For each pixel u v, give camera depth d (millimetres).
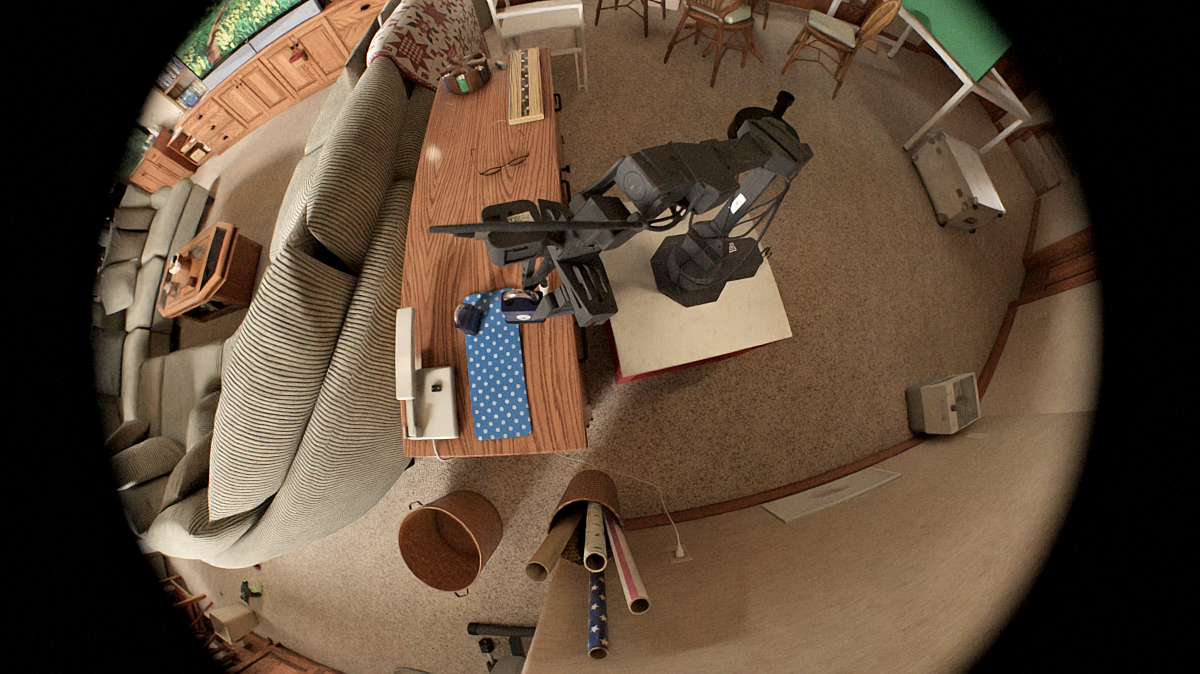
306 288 535
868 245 1430
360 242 717
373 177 683
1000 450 626
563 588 718
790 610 457
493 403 600
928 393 1077
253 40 1149
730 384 1298
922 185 1538
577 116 1652
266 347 477
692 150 263
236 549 527
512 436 585
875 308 1349
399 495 1221
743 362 1316
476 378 611
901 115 1715
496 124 767
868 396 1252
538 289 652
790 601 485
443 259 676
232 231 1175
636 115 1643
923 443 1072
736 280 790
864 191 1514
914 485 754
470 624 1039
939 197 1403
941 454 871
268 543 550
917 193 1520
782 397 1275
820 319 1346
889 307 1347
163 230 1228
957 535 410
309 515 635
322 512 692
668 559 820
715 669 356
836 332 1329
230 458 426
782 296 1376
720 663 368
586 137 1609
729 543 840
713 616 513
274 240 1022
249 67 1342
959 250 1419
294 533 610
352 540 1161
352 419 698
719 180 262
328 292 605
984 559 288
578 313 303
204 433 764
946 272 1384
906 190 1523
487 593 1115
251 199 1715
